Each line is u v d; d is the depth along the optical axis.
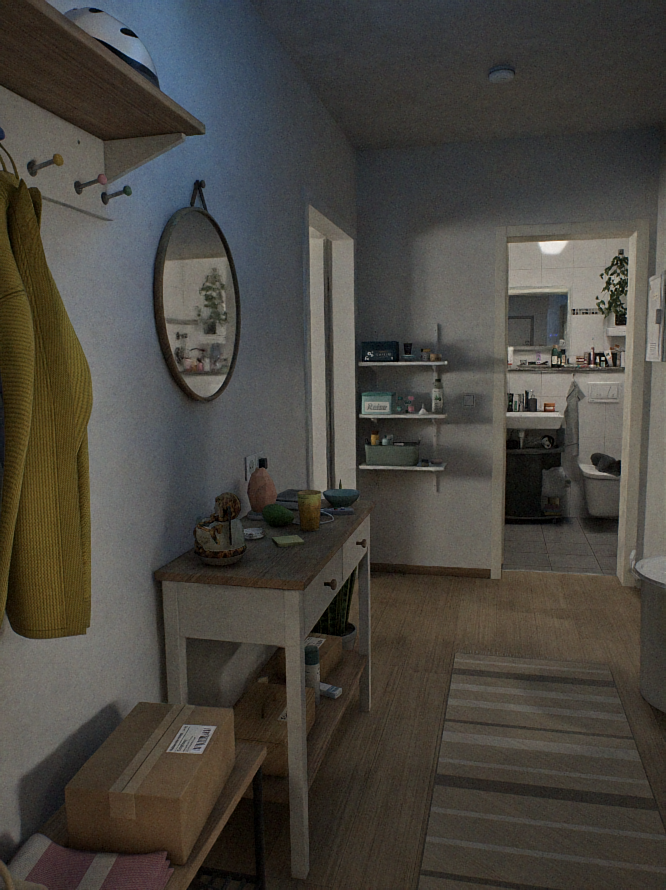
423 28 2.489
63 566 1.094
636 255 3.681
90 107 1.237
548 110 3.336
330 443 4.233
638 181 3.645
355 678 2.345
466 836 1.864
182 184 1.825
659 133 3.591
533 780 2.110
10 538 1.030
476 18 2.417
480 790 2.066
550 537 5.020
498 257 3.848
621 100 3.204
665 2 2.301
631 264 3.808
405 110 3.325
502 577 4.117
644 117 3.433
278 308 2.636
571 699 2.614
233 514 1.728
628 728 2.397
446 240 3.917
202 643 2.002
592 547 4.735
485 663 2.942
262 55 2.406
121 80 1.121
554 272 5.624
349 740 2.364
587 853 1.786
